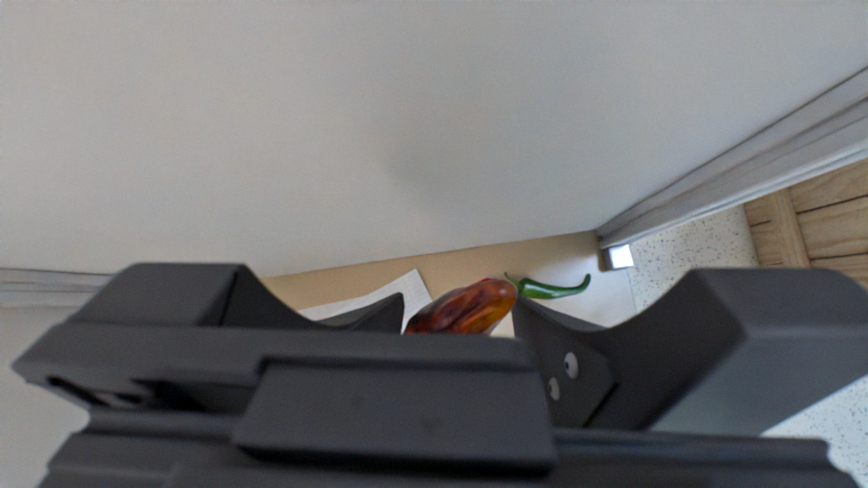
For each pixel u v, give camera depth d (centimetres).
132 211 18.3
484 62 10.2
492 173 19.7
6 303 26.4
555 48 10.0
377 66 9.8
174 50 8.3
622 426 5.9
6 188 13.9
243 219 22.2
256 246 30.3
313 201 20.5
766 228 112.0
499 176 20.3
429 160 16.8
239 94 10.2
